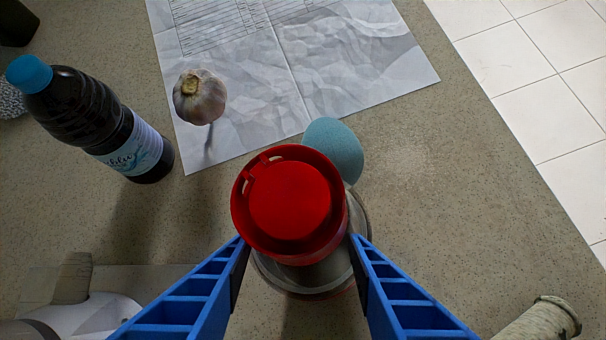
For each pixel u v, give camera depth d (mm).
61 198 376
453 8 1513
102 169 384
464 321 289
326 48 406
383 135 358
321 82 389
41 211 374
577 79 1324
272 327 305
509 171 329
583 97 1295
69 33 466
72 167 389
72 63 446
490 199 322
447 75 374
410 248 315
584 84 1313
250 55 415
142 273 324
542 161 1227
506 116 1304
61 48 458
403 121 361
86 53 449
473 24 1471
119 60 438
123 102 414
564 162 1217
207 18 445
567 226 306
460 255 308
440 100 365
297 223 133
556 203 314
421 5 413
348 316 301
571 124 1263
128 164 317
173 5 461
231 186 358
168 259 338
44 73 228
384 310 99
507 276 297
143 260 340
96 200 371
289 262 154
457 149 343
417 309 102
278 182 140
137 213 359
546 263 297
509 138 341
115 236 353
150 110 405
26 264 354
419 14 408
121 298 305
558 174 1204
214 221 346
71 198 375
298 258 148
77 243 355
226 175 363
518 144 338
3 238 367
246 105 390
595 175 1188
